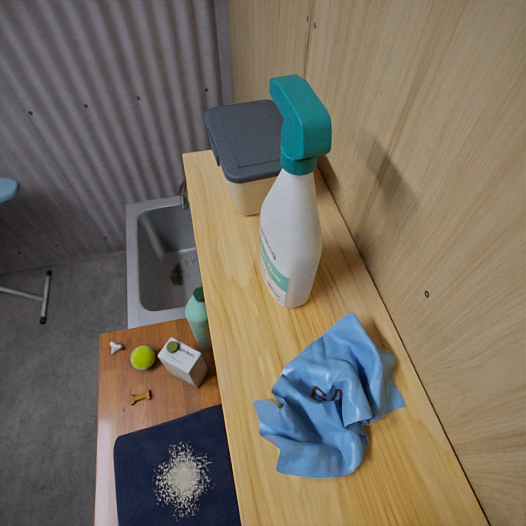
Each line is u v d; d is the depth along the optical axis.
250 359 0.418
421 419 0.381
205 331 0.873
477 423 0.323
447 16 0.268
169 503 0.743
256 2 0.827
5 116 1.409
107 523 0.765
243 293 0.469
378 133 0.401
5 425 1.688
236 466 0.354
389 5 0.336
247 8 0.931
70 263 2.236
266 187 0.493
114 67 1.350
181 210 1.385
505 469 0.299
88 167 1.693
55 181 1.732
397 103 0.353
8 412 1.721
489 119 0.248
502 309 0.269
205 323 0.837
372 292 0.473
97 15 1.198
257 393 0.396
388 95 0.366
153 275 1.373
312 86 0.576
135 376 0.949
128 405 0.906
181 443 0.817
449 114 0.286
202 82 1.485
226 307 0.457
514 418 0.278
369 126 0.418
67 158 1.626
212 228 0.533
